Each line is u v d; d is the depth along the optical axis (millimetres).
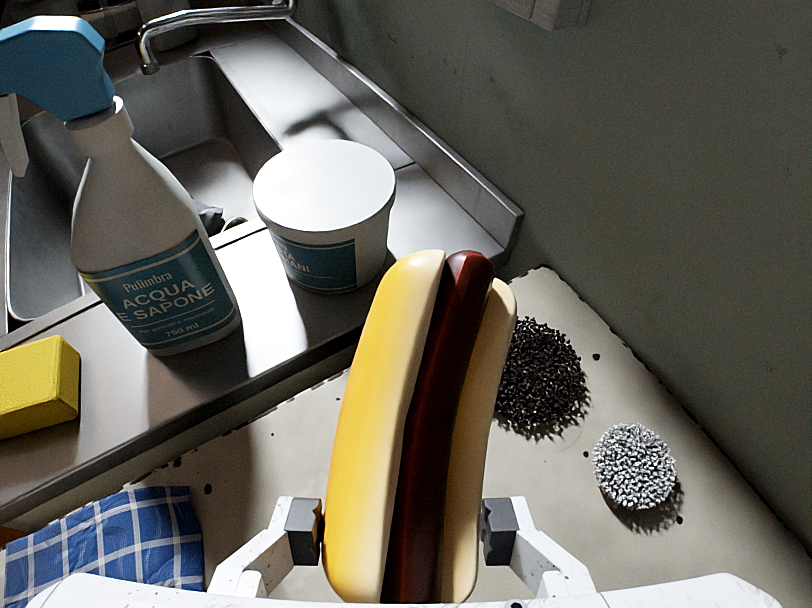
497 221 441
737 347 274
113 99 208
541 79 323
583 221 357
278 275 424
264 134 581
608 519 286
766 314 245
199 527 273
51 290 511
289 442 312
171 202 263
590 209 344
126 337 378
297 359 378
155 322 322
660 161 269
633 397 341
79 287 610
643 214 300
